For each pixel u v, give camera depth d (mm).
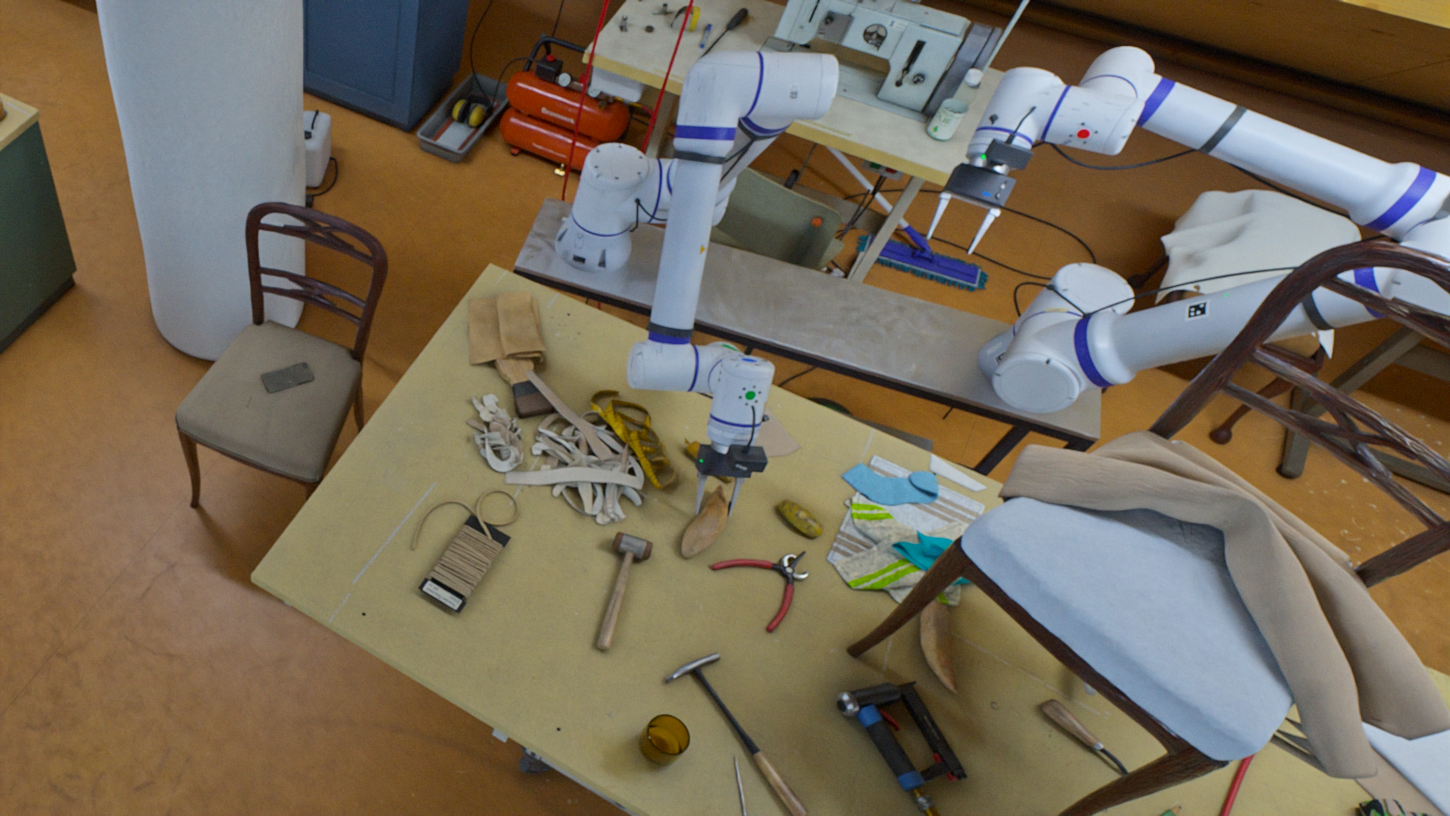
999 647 2017
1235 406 3313
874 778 1881
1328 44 3719
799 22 2980
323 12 3997
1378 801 1785
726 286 2683
